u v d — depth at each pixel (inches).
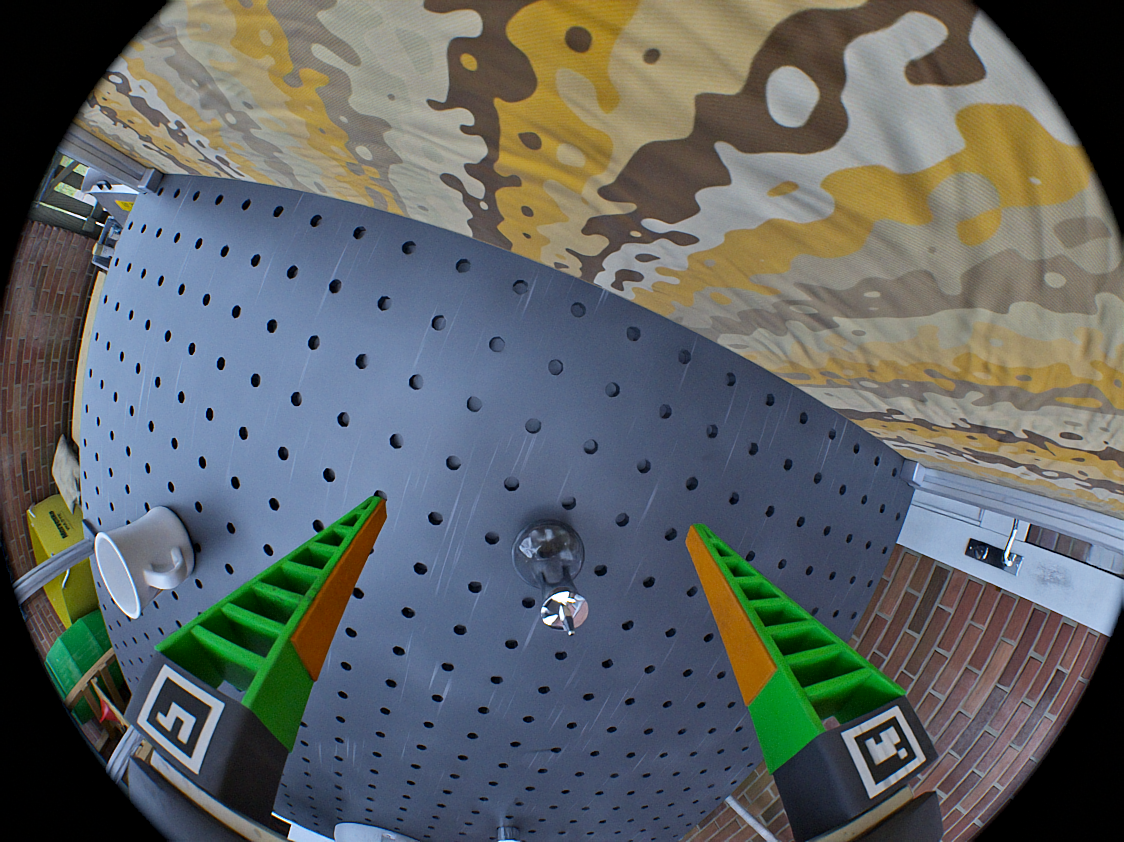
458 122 5.70
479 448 12.99
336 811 13.22
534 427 13.69
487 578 13.42
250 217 10.62
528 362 13.00
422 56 3.85
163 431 10.59
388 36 3.32
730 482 14.60
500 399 12.96
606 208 7.60
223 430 11.27
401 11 2.78
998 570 16.95
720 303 10.25
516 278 12.67
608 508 13.88
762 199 5.16
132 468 10.19
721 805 40.44
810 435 15.10
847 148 3.17
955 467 12.72
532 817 15.17
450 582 13.22
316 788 12.90
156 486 10.62
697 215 6.52
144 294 9.66
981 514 21.16
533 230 10.12
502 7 2.76
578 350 13.22
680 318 13.01
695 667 15.33
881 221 4.02
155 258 9.59
